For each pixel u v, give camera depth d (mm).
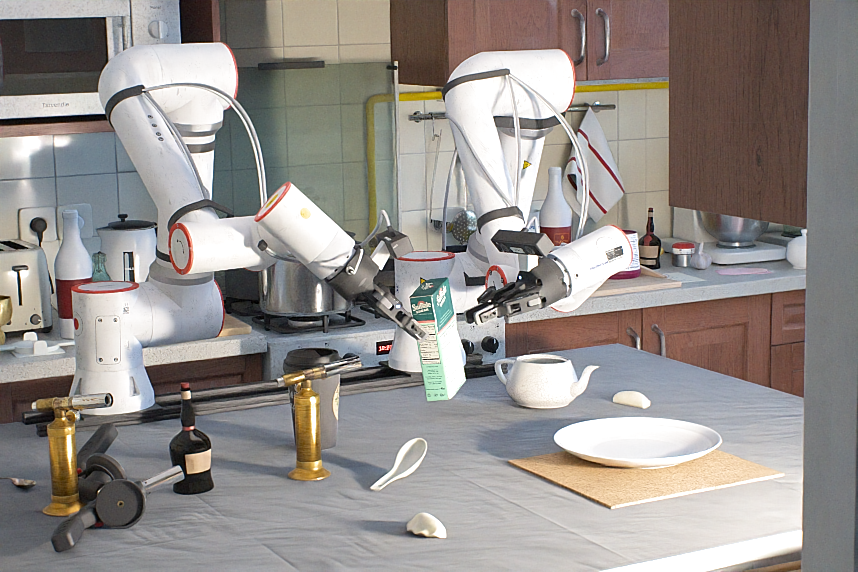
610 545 2186
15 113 3585
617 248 2756
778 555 2218
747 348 4313
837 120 1168
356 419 2896
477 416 2897
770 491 2412
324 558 2161
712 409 2908
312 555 2174
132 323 2874
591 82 4342
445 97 2950
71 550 2218
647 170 4790
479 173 2867
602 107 4642
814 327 1231
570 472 2519
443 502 2395
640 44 4342
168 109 2798
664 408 2923
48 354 3516
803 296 4370
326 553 2181
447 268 3143
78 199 4065
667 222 4846
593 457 2502
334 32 4302
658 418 2717
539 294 2675
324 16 4283
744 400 2968
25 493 2490
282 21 4237
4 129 3570
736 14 1453
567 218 4226
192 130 2820
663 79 4439
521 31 4173
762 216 1447
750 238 4546
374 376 3210
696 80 1514
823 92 1197
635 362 3306
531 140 3037
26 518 2365
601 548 2175
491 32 4136
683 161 1544
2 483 2547
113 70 2730
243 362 3693
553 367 2915
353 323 3823
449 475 2533
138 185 4127
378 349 3800
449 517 2323
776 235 4770
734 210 1482
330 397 2685
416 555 2164
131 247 3876
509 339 3990
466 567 2113
